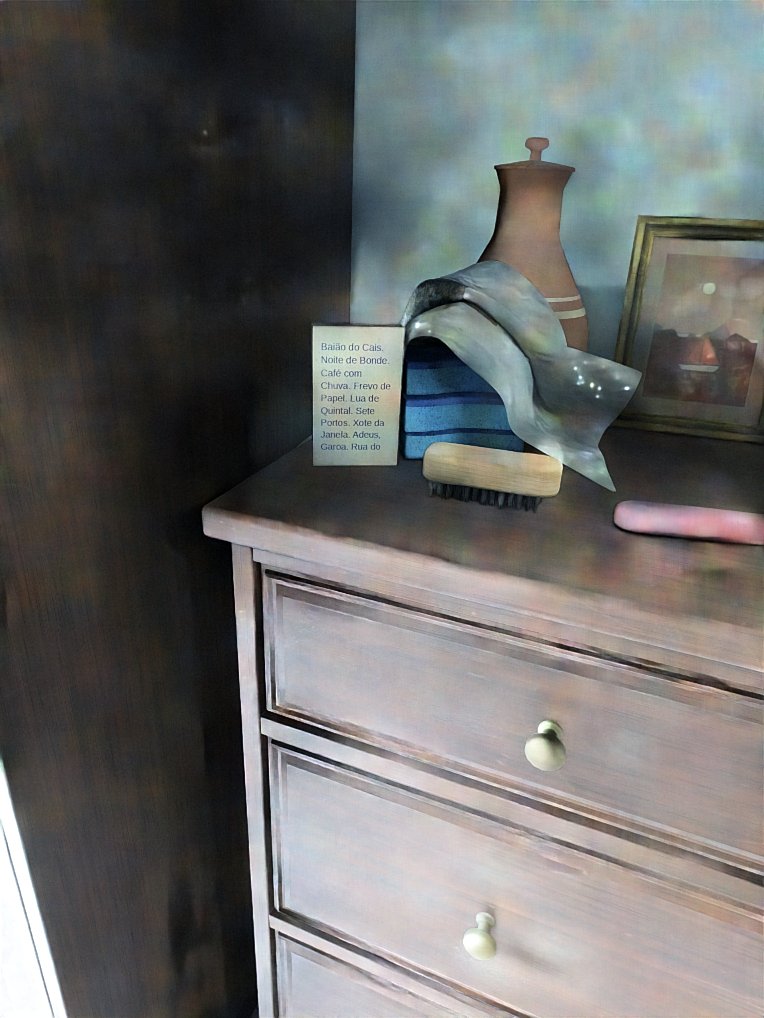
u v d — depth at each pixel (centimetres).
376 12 75.3
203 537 65.6
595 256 76.0
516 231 60.5
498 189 77.3
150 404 54.8
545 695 42.4
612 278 76.2
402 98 77.6
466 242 80.8
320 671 49.1
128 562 56.0
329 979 63.5
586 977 50.4
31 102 40.0
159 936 72.2
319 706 50.4
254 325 66.9
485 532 43.6
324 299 79.7
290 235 69.9
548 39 70.2
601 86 69.9
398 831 52.3
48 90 40.9
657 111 68.9
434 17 73.3
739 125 66.8
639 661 39.6
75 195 44.2
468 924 53.2
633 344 62.8
